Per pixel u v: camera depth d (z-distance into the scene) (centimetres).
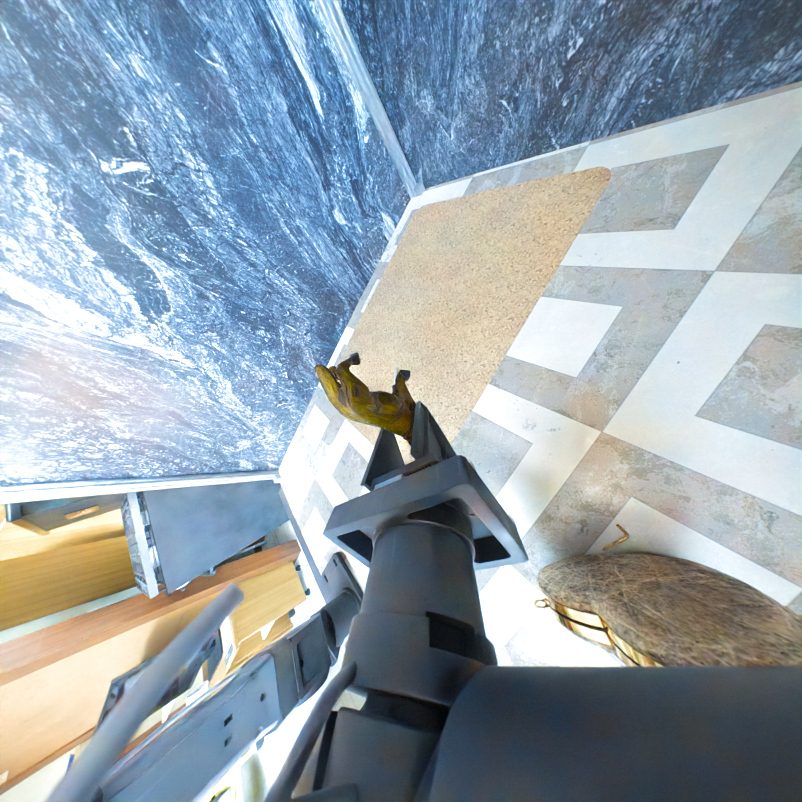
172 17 20.4
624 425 19.7
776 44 15.9
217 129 25.8
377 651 5.9
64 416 28.5
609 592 13.3
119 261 25.7
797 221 15.6
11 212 19.7
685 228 19.5
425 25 24.4
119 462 35.1
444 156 37.7
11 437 26.1
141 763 12.9
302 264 40.3
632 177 23.0
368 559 12.6
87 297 25.3
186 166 25.6
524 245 29.1
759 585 13.7
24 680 71.6
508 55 23.5
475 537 11.7
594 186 25.0
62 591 108.2
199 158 26.0
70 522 98.7
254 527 114.1
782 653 8.0
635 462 18.8
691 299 18.5
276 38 25.3
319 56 28.4
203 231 29.4
